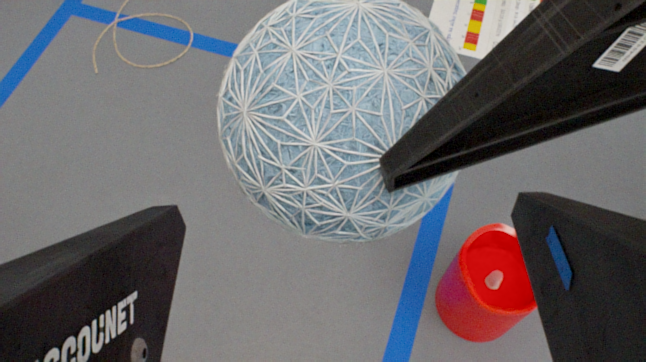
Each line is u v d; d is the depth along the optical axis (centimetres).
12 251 51.6
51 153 57.3
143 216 12.1
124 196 54.8
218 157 57.4
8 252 51.5
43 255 8.9
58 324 7.7
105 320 9.3
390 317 49.0
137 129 59.1
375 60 13.5
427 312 49.3
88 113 60.0
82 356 8.3
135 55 64.5
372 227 15.3
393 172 12.7
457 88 11.5
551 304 11.4
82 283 8.5
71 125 59.2
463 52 65.5
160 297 12.1
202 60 64.3
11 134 58.4
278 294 49.9
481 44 66.2
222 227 53.3
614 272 8.7
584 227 9.7
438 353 47.4
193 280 50.4
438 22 68.0
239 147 15.0
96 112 60.1
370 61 13.5
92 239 10.0
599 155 58.3
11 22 67.0
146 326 11.2
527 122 12.6
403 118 13.5
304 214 15.0
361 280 50.7
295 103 13.5
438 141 11.7
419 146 12.1
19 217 53.4
